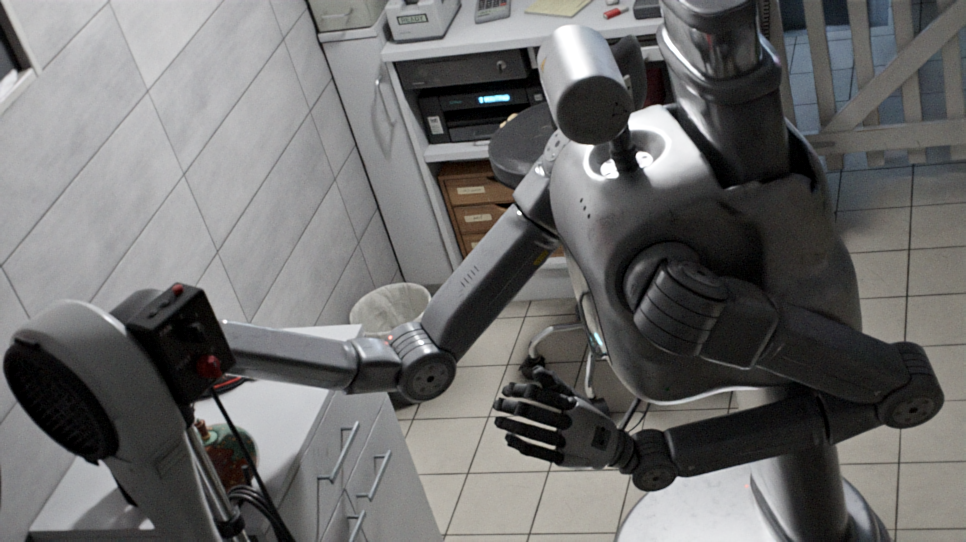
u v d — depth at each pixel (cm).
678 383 242.7
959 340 366.6
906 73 402.9
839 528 275.4
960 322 372.0
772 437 247.5
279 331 253.3
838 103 469.8
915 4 512.0
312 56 377.0
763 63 224.5
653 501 302.9
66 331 189.0
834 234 240.1
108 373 188.4
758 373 243.4
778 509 278.9
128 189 296.4
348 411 282.5
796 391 255.2
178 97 315.9
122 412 189.8
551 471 359.6
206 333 197.3
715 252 232.9
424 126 396.8
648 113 246.3
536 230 263.2
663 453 247.9
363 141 396.6
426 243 413.5
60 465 271.1
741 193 228.7
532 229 263.0
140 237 299.5
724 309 220.7
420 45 375.2
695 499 300.8
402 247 415.9
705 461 248.6
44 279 269.6
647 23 358.1
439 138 396.2
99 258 285.9
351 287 391.3
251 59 346.9
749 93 221.7
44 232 270.3
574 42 228.9
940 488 328.3
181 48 318.1
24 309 263.8
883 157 422.1
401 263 419.5
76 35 282.8
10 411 258.7
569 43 229.0
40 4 272.8
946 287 384.3
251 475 253.4
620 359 242.1
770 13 401.9
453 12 381.7
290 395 276.4
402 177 401.3
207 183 325.2
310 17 377.1
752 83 221.1
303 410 271.9
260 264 345.7
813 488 268.1
